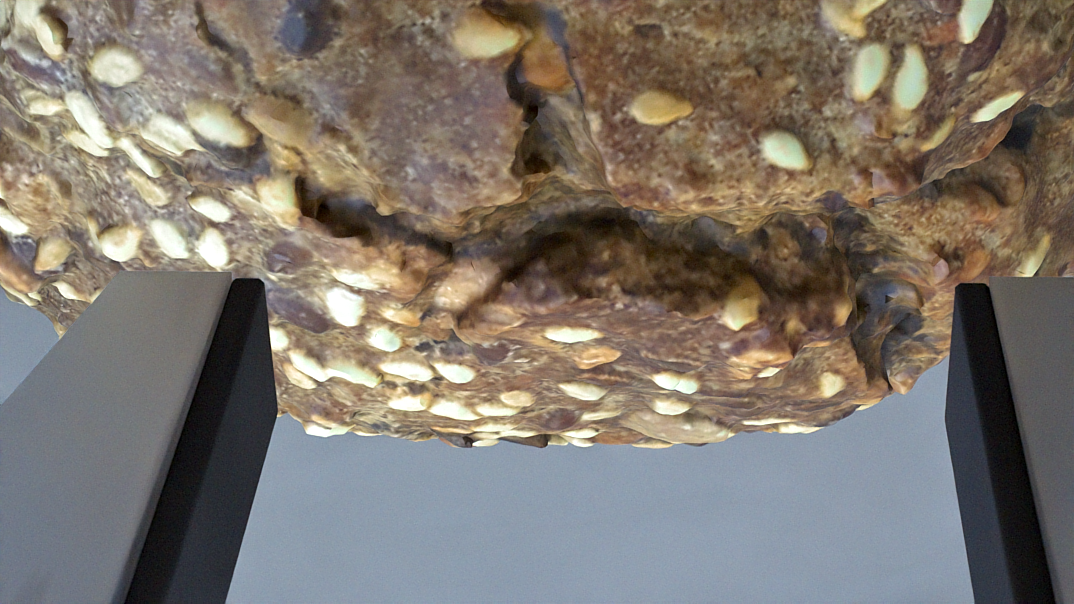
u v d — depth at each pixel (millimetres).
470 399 171
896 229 162
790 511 288
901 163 151
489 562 291
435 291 159
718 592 307
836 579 308
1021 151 164
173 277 133
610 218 155
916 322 176
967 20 146
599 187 150
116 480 115
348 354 166
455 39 142
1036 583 107
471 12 141
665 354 159
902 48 147
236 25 143
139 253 160
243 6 142
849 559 302
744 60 145
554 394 171
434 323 162
